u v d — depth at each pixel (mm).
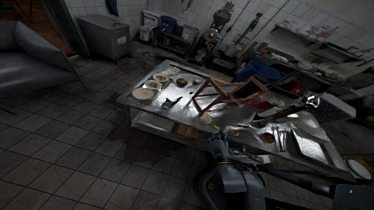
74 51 1988
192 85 1024
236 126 843
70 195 899
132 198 986
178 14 2590
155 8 2608
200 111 836
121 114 1464
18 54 1090
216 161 437
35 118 1173
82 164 1040
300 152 809
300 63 2563
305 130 1036
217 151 469
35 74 1028
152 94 762
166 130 1219
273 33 2434
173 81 985
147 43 2814
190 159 1336
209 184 1012
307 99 652
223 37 2743
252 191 346
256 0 2098
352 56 2227
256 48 2583
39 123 1155
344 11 1940
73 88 1516
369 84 2770
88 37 1718
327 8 1961
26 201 823
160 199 1032
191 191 1136
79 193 919
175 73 1051
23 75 985
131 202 968
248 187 349
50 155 1020
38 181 901
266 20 2290
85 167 1033
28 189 861
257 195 345
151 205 990
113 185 1006
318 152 905
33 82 1028
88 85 1612
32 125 1128
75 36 1637
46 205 836
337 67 2651
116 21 1757
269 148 793
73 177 969
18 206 800
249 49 2766
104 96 1568
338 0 1862
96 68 1869
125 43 1964
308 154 860
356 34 2129
